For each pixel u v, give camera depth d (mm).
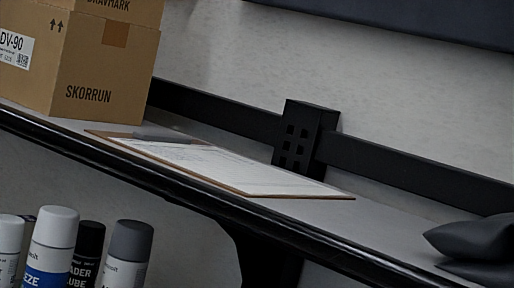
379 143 1267
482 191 1109
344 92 1309
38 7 1292
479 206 1111
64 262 1258
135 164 1072
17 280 1537
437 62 1214
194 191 1007
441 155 1204
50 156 1746
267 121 1334
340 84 1315
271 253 1308
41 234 1245
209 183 1026
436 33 1157
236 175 1104
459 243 839
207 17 1494
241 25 1444
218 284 1449
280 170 1240
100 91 1314
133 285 1275
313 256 902
